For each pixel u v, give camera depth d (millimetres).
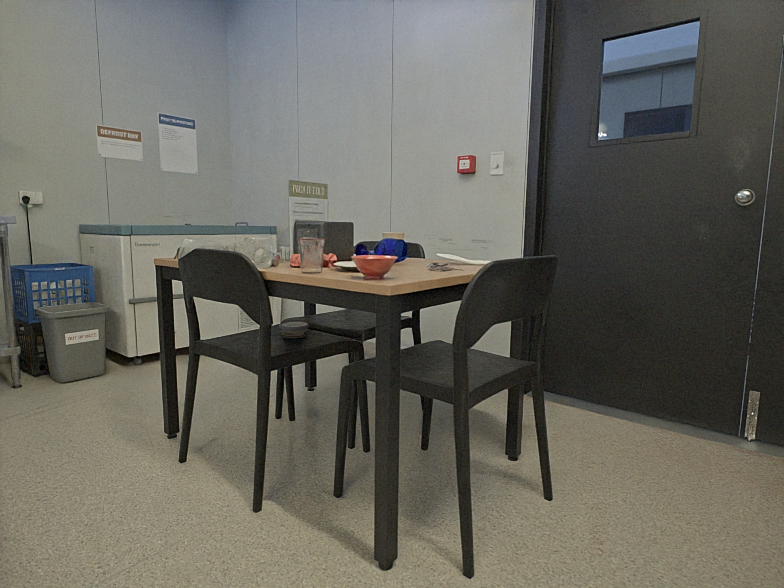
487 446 1898
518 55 2358
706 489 1602
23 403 2295
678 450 1882
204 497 1524
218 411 2223
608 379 2302
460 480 1186
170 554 1260
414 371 1377
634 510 1479
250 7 3636
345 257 1811
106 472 1669
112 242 2805
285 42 3424
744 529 1391
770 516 1455
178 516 1423
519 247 2449
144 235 2824
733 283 1954
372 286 1132
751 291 1919
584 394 2382
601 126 5557
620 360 2259
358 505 1489
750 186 1890
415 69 2747
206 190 3845
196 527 1373
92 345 2654
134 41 3328
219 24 3802
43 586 1144
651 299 2151
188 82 3651
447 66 2614
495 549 1293
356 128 3074
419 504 1498
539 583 1171
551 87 2341
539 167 2349
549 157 2380
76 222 3154
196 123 3729
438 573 1201
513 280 1179
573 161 2309
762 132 1851
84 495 1527
